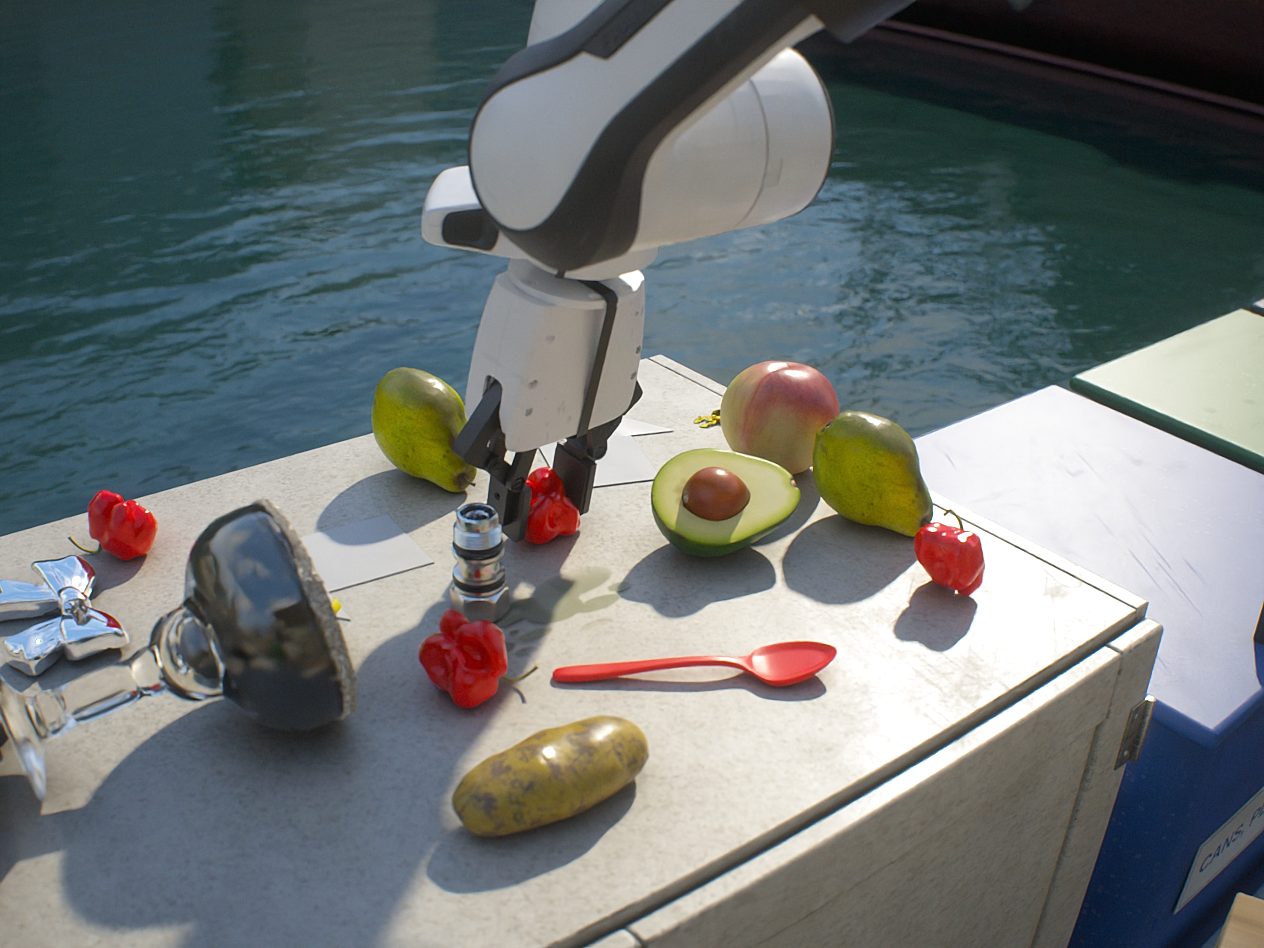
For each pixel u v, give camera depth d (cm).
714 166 58.1
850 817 61.3
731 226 62.5
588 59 53.0
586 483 83.7
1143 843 92.9
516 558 81.4
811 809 61.0
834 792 62.0
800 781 62.7
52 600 72.5
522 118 55.2
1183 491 116.6
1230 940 63.6
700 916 55.4
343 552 81.1
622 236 56.8
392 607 75.9
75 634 68.2
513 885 55.7
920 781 63.7
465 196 71.1
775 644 72.3
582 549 82.6
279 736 64.5
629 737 61.5
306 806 59.8
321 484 89.3
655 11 50.1
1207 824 95.5
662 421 100.0
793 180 62.0
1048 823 77.5
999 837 73.4
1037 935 83.9
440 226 70.8
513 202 56.4
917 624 75.5
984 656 72.5
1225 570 103.6
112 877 54.1
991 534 85.4
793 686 69.9
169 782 60.5
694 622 75.5
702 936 56.1
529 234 56.8
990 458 122.3
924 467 120.3
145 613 73.9
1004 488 116.8
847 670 71.3
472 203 70.2
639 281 75.6
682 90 50.4
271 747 63.6
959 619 76.0
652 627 74.9
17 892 52.5
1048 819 77.2
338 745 64.1
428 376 88.5
